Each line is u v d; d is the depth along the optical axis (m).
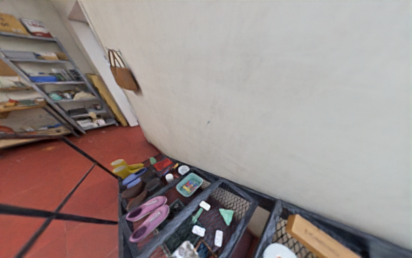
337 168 0.304
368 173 0.267
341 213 0.364
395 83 0.185
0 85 1.473
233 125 0.473
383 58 0.180
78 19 1.301
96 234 0.982
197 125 0.664
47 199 1.189
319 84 0.243
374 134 0.229
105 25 0.767
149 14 0.456
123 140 2.137
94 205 1.171
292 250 0.589
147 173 0.897
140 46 0.621
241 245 0.986
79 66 1.900
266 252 0.305
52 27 1.540
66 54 1.550
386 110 0.204
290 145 0.356
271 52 0.267
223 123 0.507
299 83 0.263
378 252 0.305
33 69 1.624
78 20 1.339
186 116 0.693
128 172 1.202
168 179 0.851
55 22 1.534
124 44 0.731
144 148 1.984
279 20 0.232
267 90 0.316
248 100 0.370
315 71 0.237
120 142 2.080
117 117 2.483
